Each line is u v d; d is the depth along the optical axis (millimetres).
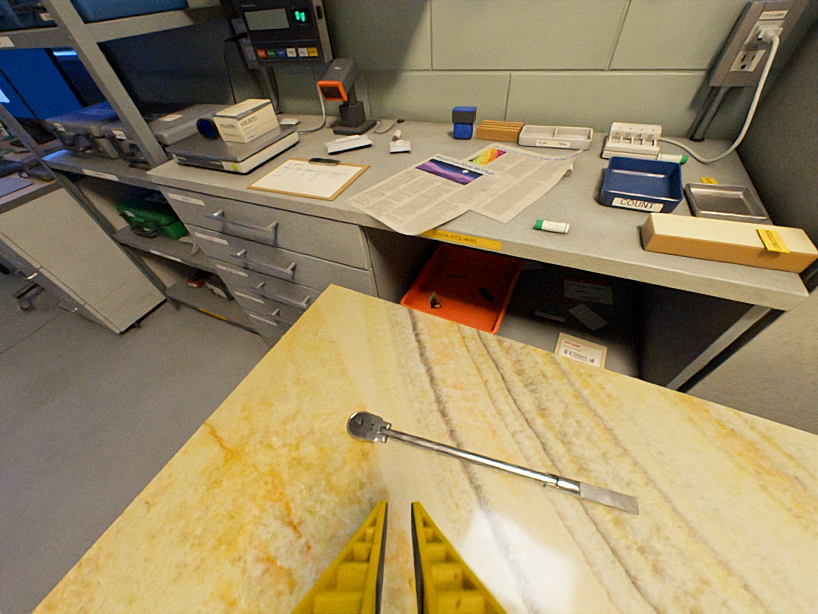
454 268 1015
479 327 843
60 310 1857
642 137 647
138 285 1634
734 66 561
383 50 825
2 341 1720
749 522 362
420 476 424
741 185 537
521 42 696
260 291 938
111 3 721
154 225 1293
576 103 728
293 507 412
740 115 630
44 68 1240
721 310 492
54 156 1166
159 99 1285
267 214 720
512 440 445
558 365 520
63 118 1103
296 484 430
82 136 1032
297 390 530
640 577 338
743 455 408
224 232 862
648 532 363
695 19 571
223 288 1530
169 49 1114
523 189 588
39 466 1225
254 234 803
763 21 515
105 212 1434
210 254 997
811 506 367
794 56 542
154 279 1633
